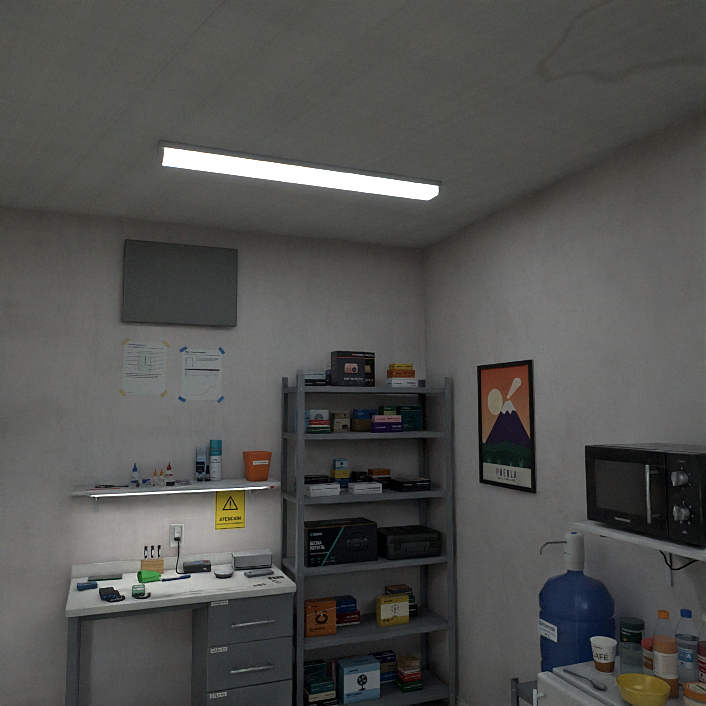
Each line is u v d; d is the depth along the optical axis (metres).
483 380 3.343
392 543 3.439
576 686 1.927
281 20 1.660
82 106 2.130
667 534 1.796
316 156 2.557
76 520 3.182
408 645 3.778
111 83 1.980
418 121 2.247
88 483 3.216
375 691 3.372
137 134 2.348
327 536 3.334
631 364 2.415
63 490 3.172
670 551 1.749
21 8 1.608
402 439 3.875
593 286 2.617
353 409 3.690
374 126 2.286
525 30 1.707
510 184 2.883
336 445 3.716
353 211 3.272
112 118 2.218
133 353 3.346
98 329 3.293
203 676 2.923
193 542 3.378
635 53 1.819
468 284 3.527
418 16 1.645
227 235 3.582
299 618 3.180
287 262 3.699
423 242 3.888
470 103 2.115
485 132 2.338
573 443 2.701
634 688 1.827
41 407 3.166
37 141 2.407
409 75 1.936
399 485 3.513
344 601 3.468
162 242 3.406
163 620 3.292
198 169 2.533
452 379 3.659
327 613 3.319
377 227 3.563
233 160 2.495
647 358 2.345
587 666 2.042
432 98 2.081
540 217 2.953
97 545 3.207
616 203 2.511
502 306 3.216
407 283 3.975
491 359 3.294
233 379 3.528
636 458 1.908
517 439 3.053
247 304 3.591
